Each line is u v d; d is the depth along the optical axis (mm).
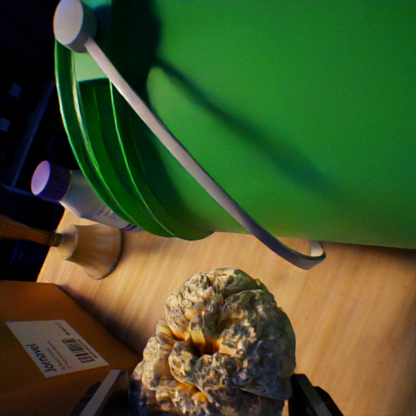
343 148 95
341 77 86
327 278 217
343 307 207
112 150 136
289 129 98
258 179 115
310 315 218
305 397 109
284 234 148
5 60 1473
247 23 95
